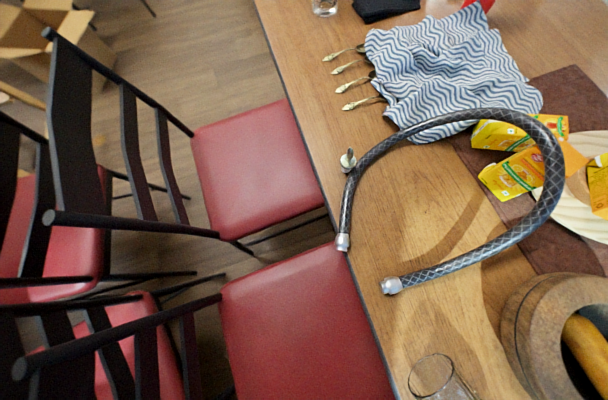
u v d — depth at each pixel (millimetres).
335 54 469
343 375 518
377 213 372
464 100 406
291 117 740
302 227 1111
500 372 300
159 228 428
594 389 269
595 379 240
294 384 516
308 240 1091
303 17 517
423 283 337
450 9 508
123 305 585
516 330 264
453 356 307
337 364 525
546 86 431
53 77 366
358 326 548
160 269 1074
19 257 628
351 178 373
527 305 265
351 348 534
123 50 1522
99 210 348
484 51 463
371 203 377
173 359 568
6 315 311
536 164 289
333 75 463
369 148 409
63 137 347
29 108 1400
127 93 510
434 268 322
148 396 335
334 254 604
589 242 342
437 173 389
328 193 385
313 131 424
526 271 337
